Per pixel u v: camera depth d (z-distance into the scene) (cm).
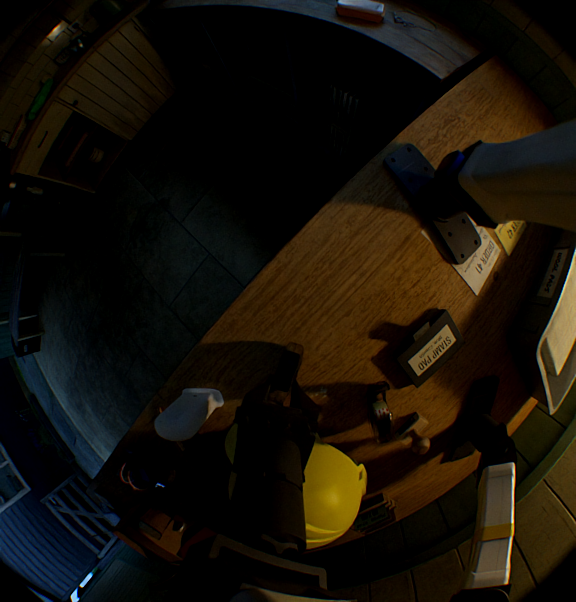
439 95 30.5
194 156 116.2
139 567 56.8
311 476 23.7
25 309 152.0
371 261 29.2
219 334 34.0
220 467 38.2
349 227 29.1
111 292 137.8
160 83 86.5
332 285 30.5
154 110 103.9
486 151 9.9
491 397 26.5
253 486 12.0
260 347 33.2
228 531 8.3
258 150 110.0
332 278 30.4
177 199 121.2
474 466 29.1
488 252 25.3
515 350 24.1
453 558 12.9
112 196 129.4
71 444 198.3
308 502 20.6
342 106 61.2
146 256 129.0
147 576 46.6
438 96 30.8
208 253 122.1
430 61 20.1
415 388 30.1
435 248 27.3
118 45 39.7
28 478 107.2
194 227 121.2
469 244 25.1
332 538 18.8
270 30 46.0
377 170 27.3
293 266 31.0
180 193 120.4
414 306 28.9
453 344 26.8
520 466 18.3
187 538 10.3
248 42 52.4
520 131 18.2
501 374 26.7
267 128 107.3
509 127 19.0
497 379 26.0
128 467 36.0
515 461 13.0
